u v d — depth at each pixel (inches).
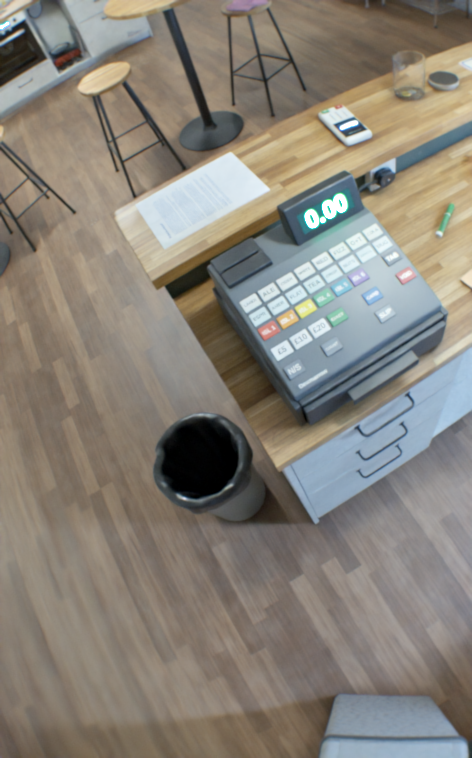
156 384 88.89
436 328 37.61
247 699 60.99
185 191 48.01
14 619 74.03
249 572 69.90
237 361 44.79
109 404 89.38
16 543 80.73
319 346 37.04
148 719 62.10
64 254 112.02
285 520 72.31
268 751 56.52
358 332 37.00
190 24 160.28
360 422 43.07
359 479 61.55
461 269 43.54
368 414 40.53
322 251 38.71
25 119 154.36
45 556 78.37
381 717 44.73
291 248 39.25
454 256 44.37
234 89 128.75
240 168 47.71
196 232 44.86
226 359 45.17
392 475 71.44
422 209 47.85
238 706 60.73
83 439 87.30
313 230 38.91
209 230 44.57
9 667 69.97
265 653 63.74
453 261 44.14
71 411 90.76
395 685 57.30
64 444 87.79
